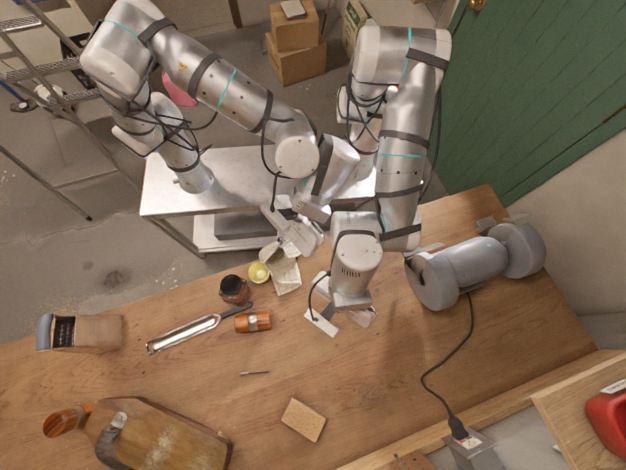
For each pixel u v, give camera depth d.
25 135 2.209
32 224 1.941
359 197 1.252
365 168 1.221
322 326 0.676
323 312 0.693
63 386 0.804
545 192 1.355
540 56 1.188
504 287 0.926
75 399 0.792
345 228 0.633
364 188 1.263
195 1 2.831
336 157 0.610
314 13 2.058
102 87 0.568
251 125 0.647
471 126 1.659
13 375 0.812
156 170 1.280
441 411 0.795
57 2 2.106
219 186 1.255
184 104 2.322
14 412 0.779
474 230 0.997
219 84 0.583
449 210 1.024
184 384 0.810
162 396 0.798
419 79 0.548
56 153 2.153
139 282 1.808
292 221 0.740
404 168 0.586
